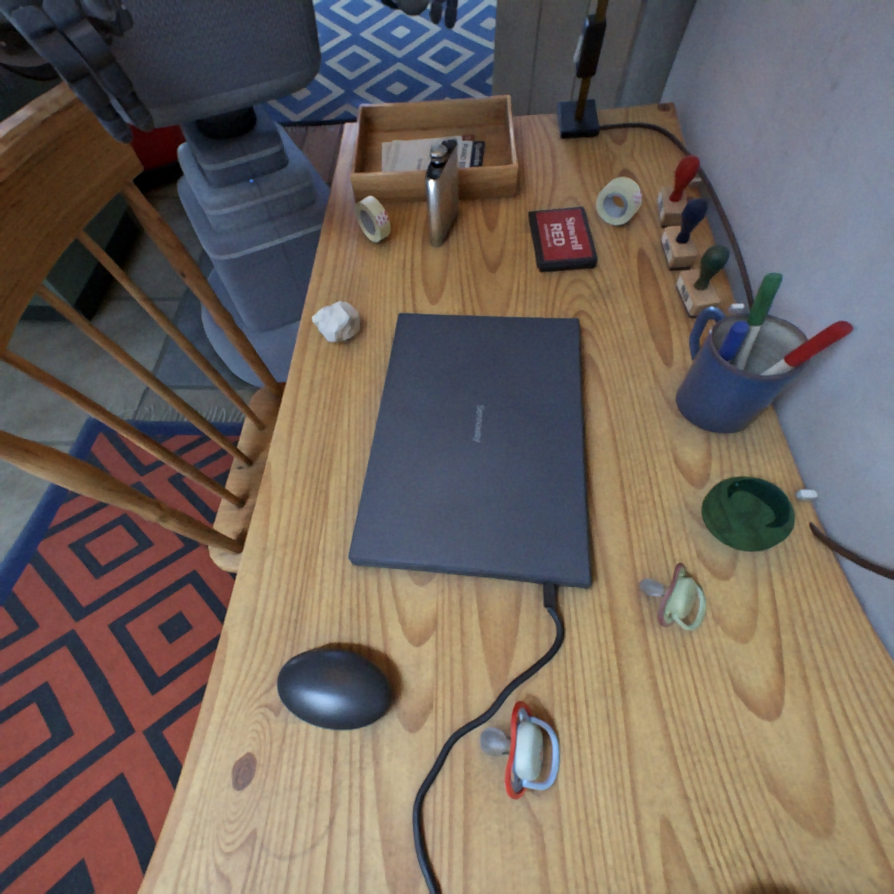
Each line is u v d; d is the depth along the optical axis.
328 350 0.649
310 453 0.569
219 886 0.388
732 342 0.460
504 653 0.450
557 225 0.725
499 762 0.410
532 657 0.447
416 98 2.403
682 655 0.443
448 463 0.525
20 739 1.126
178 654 1.180
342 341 0.650
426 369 0.593
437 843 0.388
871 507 0.472
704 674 0.435
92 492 0.573
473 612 0.469
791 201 0.590
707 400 0.521
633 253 0.707
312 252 1.330
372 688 0.415
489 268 0.711
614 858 0.381
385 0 1.043
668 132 0.831
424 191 0.782
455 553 0.474
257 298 1.360
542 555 0.469
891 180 0.481
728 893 0.375
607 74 1.525
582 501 0.495
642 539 0.497
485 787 0.402
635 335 0.631
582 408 0.562
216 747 0.428
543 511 0.491
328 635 0.466
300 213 1.269
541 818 0.392
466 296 0.686
